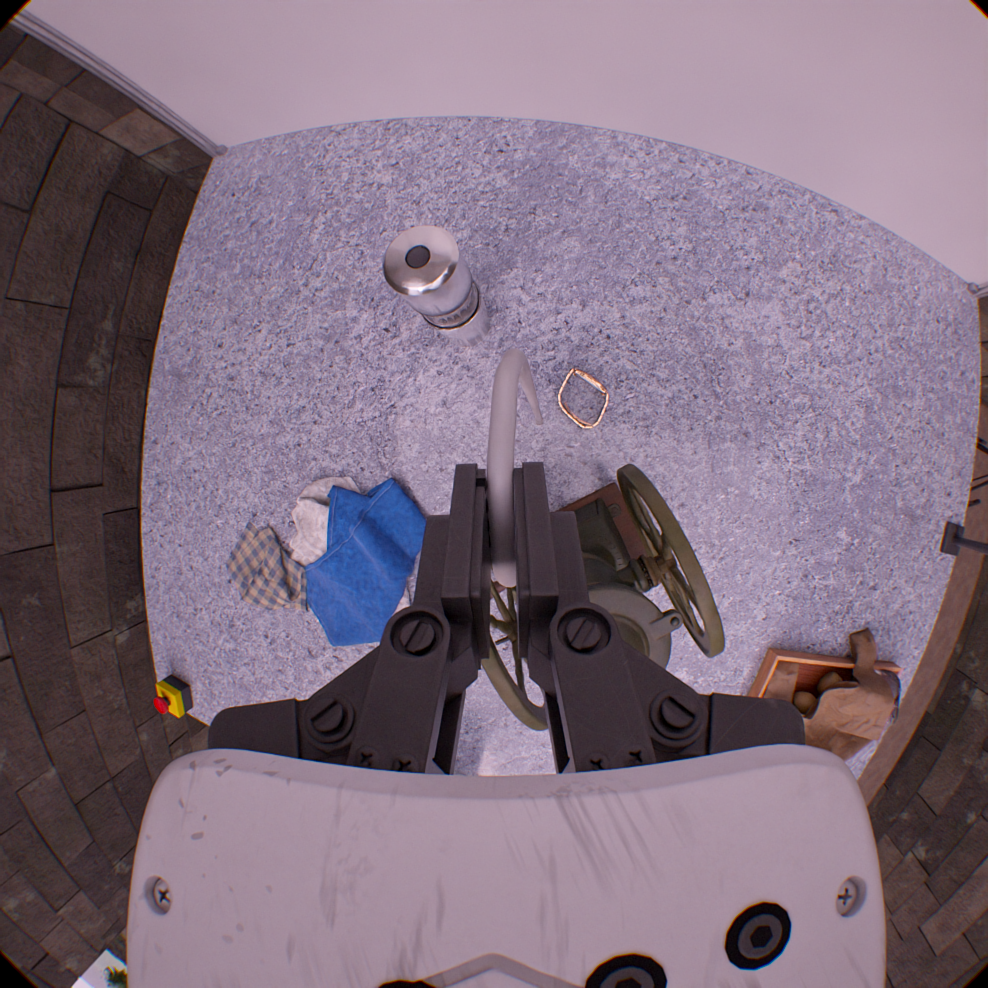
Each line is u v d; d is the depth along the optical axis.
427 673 0.063
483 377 0.571
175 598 0.692
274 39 0.306
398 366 0.583
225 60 0.323
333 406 0.602
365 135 0.544
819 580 0.541
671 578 0.408
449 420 0.583
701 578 0.301
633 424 0.554
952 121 0.162
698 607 0.306
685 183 0.498
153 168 0.756
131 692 1.095
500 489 0.097
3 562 0.588
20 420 0.612
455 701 0.079
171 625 0.704
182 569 0.679
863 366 0.494
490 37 0.337
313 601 0.639
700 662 0.578
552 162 0.519
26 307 0.541
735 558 0.555
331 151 0.554
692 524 0.558
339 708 0.062
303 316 0.592
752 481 0.541
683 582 0.369
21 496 0.646
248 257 0.593
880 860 1.021
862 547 0.525
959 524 0.487
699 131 0.441
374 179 0.553
